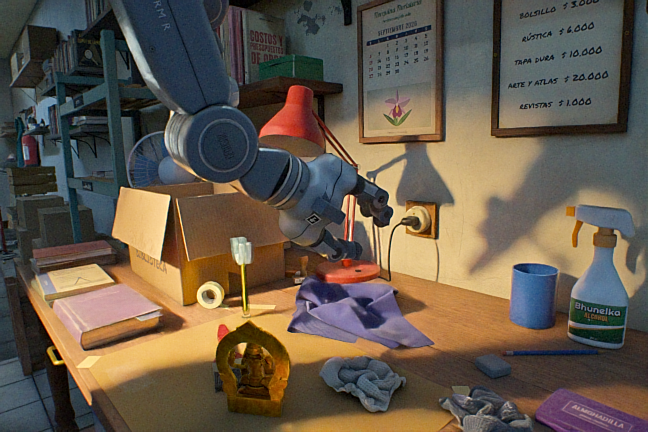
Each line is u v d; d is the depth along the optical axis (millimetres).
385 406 524
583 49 718
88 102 1655
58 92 2070
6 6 4309
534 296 728
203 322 814
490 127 876
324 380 563
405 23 982
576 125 741
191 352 689
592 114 723
